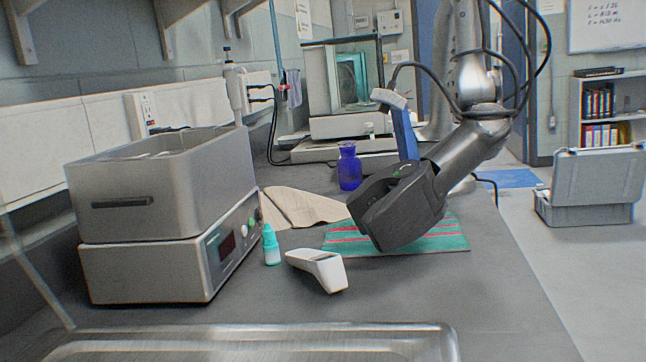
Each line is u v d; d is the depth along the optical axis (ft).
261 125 5.932
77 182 1.990
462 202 3.045
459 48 2.439
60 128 2.321
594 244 9.020
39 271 2.242
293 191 3.578
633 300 7.043
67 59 2.637
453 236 2.498
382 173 2.257
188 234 1.973
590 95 13.337
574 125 13.816
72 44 2.684
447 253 2.323
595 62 13.772
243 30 5.518
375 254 2.390
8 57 2.248
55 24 2.565
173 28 3.862
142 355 1.789
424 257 2.309
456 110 2.347
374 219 2.066
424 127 3.193
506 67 16.787
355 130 4.883
